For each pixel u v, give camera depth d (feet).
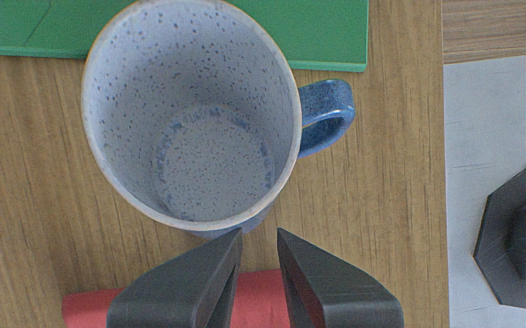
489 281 1.504
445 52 3.593
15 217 0.756
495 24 3.597
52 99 0.722
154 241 0.797
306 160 0.802
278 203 0.813
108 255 0.792
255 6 0.710
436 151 0.831
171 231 0.797
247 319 0.819
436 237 0.871
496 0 3.555
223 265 0.331
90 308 0.754
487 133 1.404
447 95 1.358
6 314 0.791
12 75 0.706
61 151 0.742
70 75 0.718
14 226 0.759
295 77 0.766
